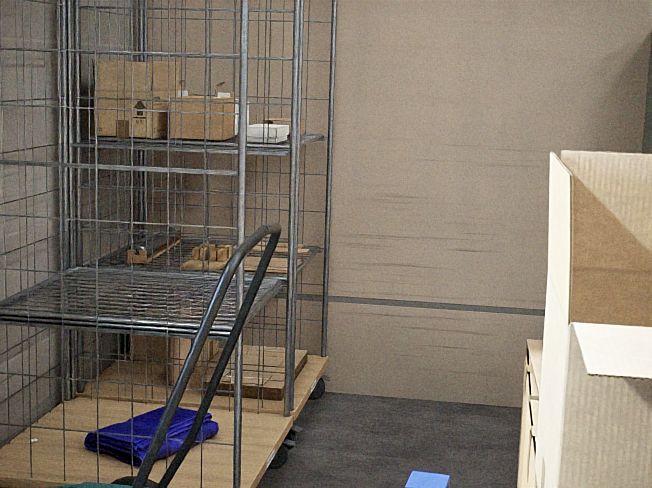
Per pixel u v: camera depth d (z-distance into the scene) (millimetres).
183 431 3193
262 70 4175
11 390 3297
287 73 4161
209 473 3018
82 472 2997
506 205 4101
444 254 4173
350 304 4272
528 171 4065
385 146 4143
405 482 3421
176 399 2122
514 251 4125
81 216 3633
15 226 3259
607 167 1430
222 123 3560
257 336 4361
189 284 3477
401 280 4220
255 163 4242
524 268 4129
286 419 3499
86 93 3760
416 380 4277
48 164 2801
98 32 3839
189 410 3330
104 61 3533
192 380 3896
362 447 3724
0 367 3213
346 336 4297
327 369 4333
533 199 4079
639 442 1157
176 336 2820
